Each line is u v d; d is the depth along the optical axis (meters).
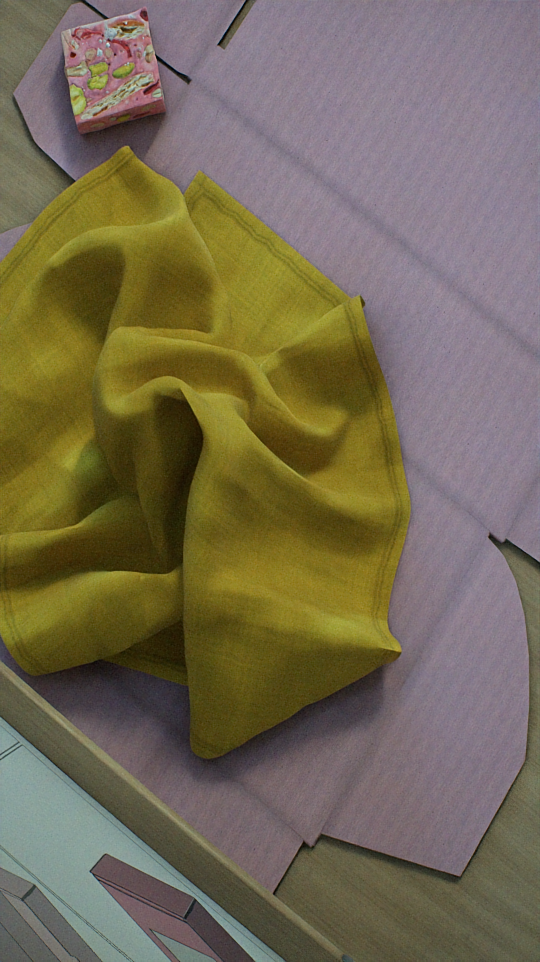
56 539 0.698
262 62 0.760
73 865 0.466
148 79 0.742
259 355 0.736
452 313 0.740
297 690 0.692
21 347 0.722
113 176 0.749
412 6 0.765
